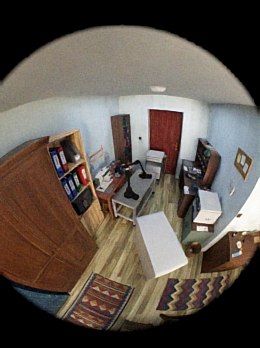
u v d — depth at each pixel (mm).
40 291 486
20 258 443
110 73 653
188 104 1926
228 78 208
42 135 1078
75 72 481
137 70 599
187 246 1590
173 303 711
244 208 635
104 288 1133
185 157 2764
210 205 1226
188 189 1834
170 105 2154
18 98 446
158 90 1225
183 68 396
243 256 437
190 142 2468
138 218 1351
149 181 2330
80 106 1518
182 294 814
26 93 456
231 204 914
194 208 1530
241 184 750
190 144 2498
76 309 682
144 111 2524
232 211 848
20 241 493
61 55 206
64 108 1251
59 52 174
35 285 464
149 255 936
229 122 963
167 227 1185
